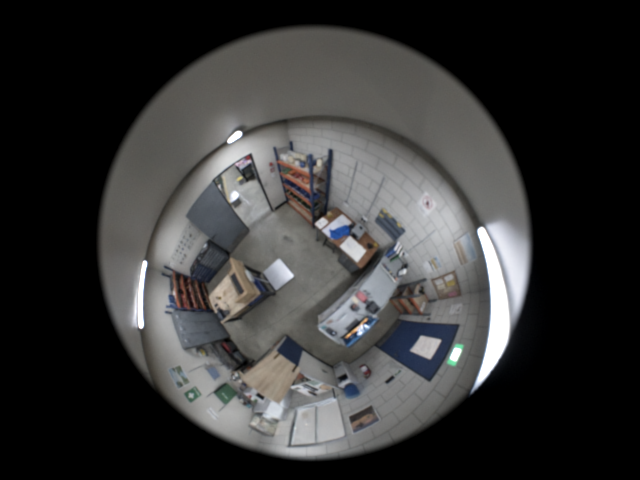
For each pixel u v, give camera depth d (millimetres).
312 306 2236
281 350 1157
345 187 1804
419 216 924
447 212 443
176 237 846
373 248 1987
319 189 2439
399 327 1463
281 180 2485
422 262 1177
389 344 1184
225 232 2213
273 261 2669
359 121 584
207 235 1690
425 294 1224
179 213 749
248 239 2928
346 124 741
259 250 2788
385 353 981
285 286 2426
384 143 656
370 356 1224
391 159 770
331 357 1558
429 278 1079
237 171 5139
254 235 2975
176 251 897
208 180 1068
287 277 2441
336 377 826
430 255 961
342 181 1748
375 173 1135
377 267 1619
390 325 1806
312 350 1697
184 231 1054
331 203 2476
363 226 2126
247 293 1260
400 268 1577
